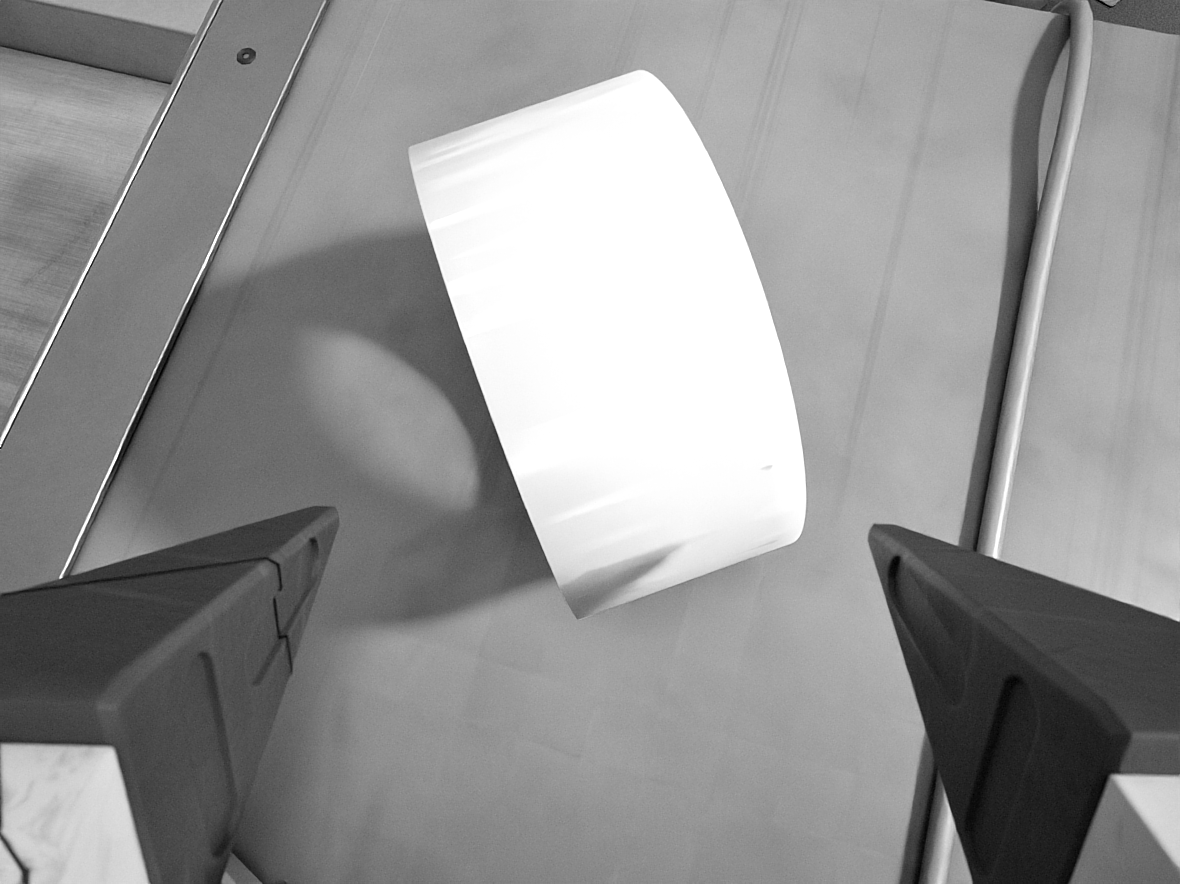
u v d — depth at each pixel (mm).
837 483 231
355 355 251
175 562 97
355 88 278
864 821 207
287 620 107
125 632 77
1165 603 217
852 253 250
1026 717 82
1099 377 235
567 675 221
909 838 205
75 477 242
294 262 261
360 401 247
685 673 219
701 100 268
